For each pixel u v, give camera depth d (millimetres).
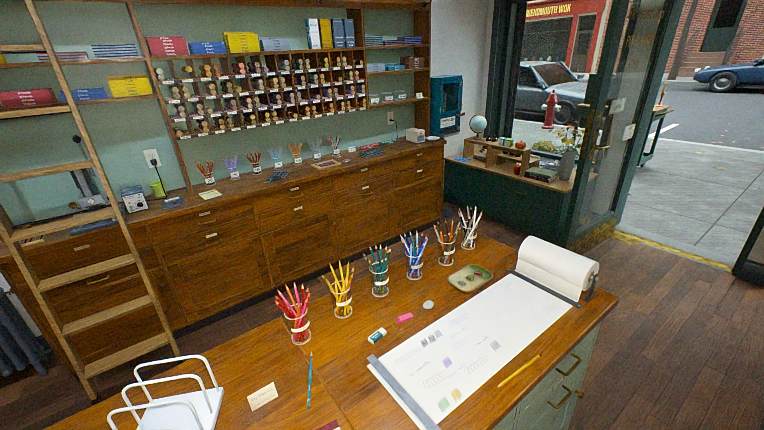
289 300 2541
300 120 2636
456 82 3093
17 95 1600
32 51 1434
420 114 3238
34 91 1630
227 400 836
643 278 2556
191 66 1965
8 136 1736
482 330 997
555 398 1123
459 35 3361
